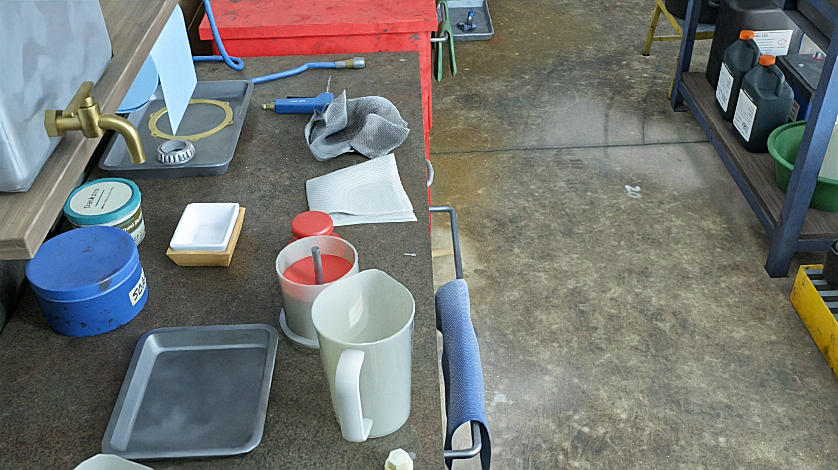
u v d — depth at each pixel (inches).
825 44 91.28
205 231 51.57
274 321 45.98
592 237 107.95
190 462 38.38
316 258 43.33
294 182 57.45
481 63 151.45
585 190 116.85
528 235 108.74
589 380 87.78
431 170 68.04
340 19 77.00
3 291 47.19
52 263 45.22
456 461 79.86
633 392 86.24
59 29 32.51
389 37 77.92
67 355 44.35
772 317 94.72
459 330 48.16
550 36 160.17
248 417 40.24
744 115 111.76
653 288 99.41
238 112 65.71
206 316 46.50
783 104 107.21
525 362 90.19
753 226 108.77
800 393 85.47
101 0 45.55
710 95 125.30
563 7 171.81
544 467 78.99
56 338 45.45
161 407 40.95
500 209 113.75
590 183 118.25
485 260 104.78
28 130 29.55
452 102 139.54
